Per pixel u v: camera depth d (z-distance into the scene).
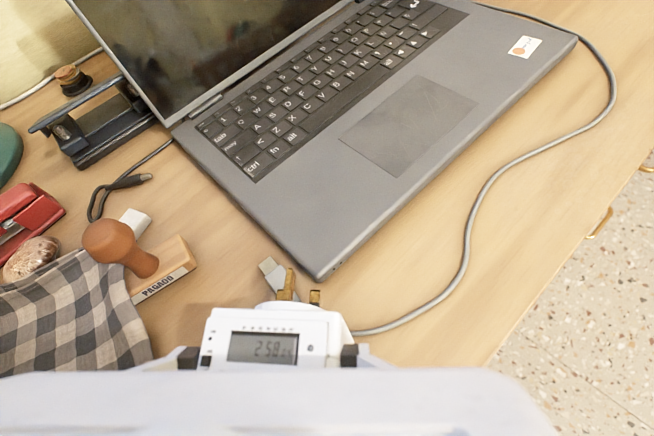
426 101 0.322
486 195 0.280
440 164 0.285
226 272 0.285
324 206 0.282
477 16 0.374
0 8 0.435
